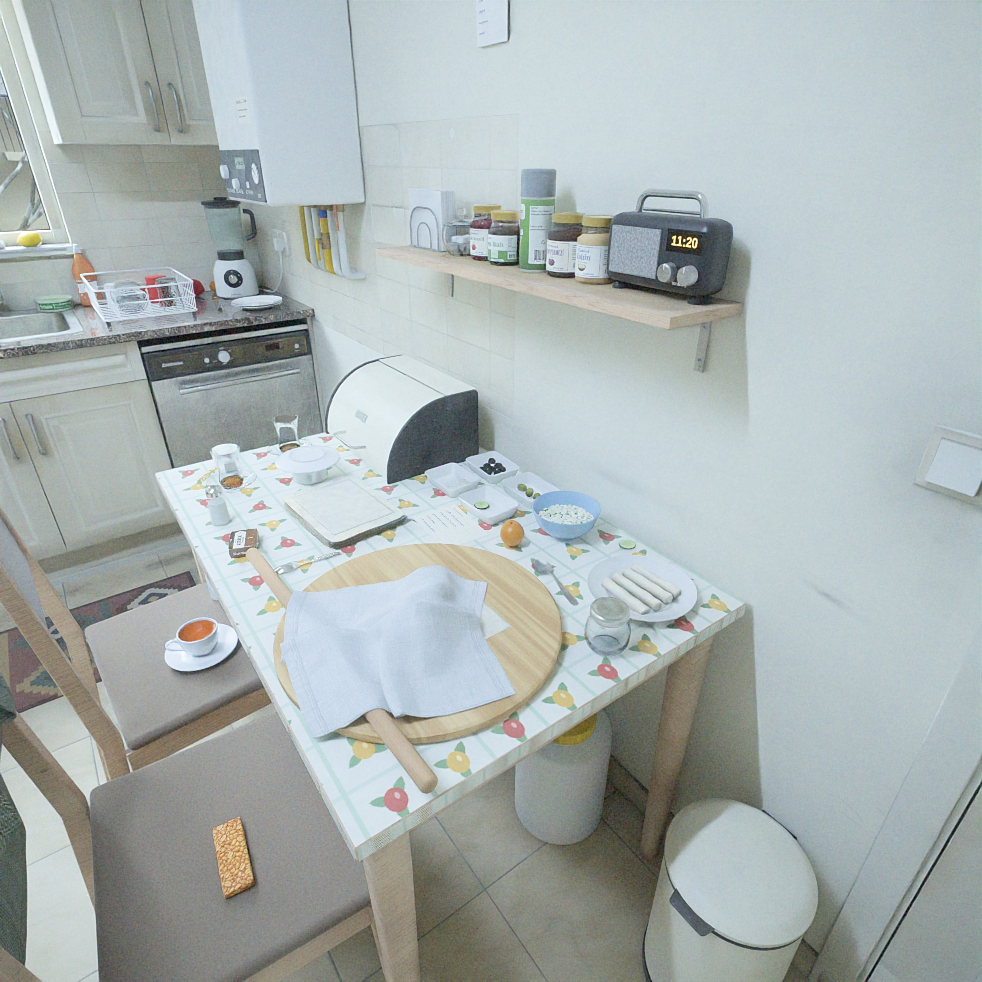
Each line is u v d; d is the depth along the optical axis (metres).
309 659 0.901
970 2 0.640
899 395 0.799
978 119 0.660
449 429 1.497
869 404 0.832
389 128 1.609
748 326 0.943
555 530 1.203
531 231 1.135
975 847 0.886
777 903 0.988
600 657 0.954
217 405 2.357
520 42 1.157
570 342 1.276
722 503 1.076
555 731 0.851
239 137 1.700
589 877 1.391
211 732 1.275
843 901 1.105
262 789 1.073
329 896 0.918
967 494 0.750
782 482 0.970
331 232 1.912
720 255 0.882
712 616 1.041
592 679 0.914
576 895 1.357
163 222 2.522
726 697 1.198
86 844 1.069
